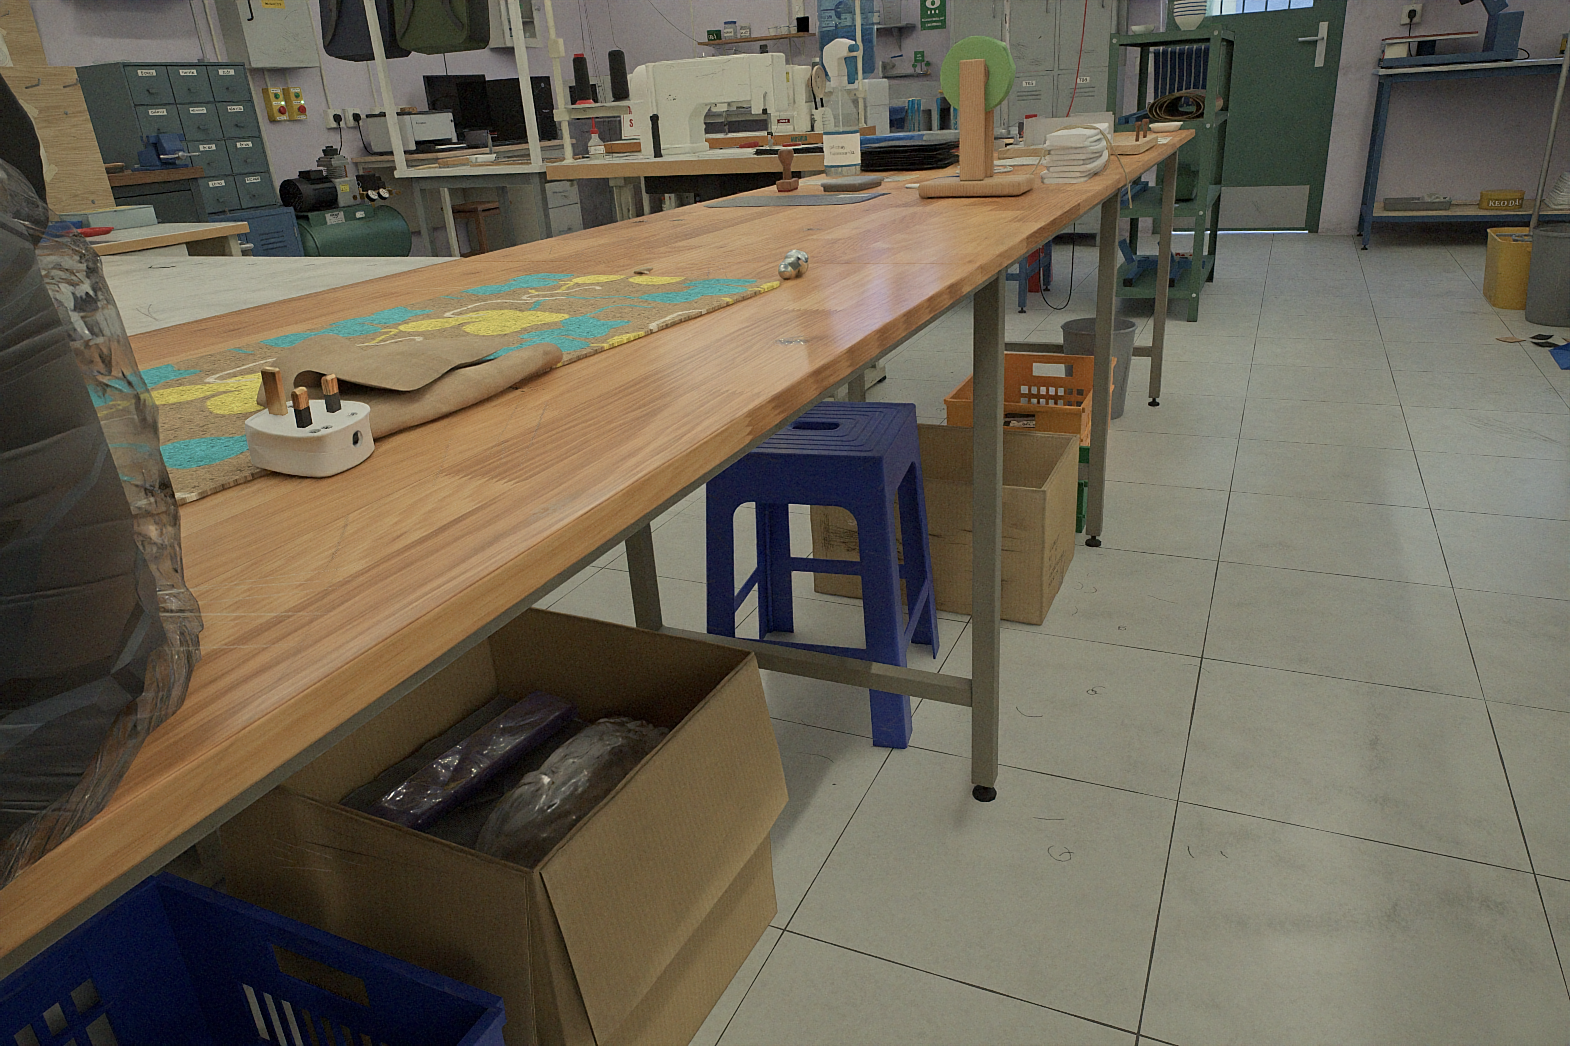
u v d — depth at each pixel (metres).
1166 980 1.116
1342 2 5.441
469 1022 0.782
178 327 0.886
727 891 1.109
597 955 0.864
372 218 5.243
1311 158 5.782
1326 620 1.811
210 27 4.720
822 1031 1.083
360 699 0.320
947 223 1.221
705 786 1.010
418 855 0.859
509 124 6.173
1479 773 1.403
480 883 0.831
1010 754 1.508
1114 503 2.364
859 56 4.631
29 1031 0.859
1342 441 2.653
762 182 3.150
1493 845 1.274
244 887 0.985
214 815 0.318
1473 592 1.871
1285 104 5.740
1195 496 2.373
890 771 1.488
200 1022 0.974
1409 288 4.334
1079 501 2.196
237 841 0.974
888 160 2.090
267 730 0.290
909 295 0.813
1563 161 5.247
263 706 0.293
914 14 6.281
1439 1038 1.030
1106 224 1.910
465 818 1.059
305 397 0.475
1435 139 5.434
